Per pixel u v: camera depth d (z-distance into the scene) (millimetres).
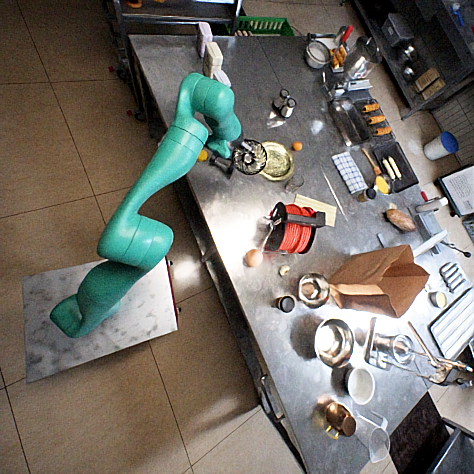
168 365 1569
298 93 1475
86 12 2012
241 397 1670
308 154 1375
